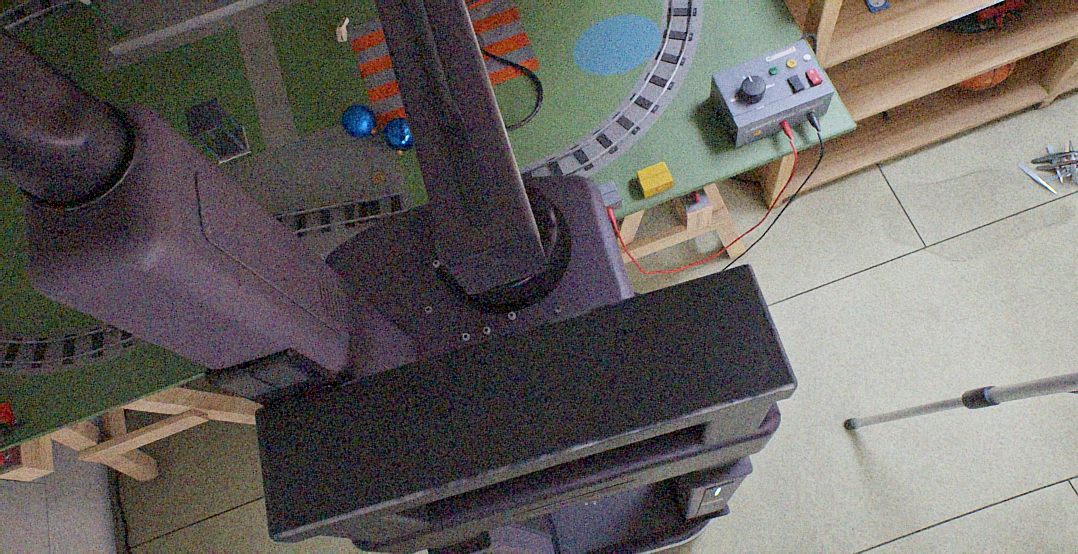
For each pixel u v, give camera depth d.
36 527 1.841
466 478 0.630
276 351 0.595
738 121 1.296
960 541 1.810
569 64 1.461
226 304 0.510
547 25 1.497
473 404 0.650
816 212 2.122
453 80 0.848
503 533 1.162
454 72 0.851
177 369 1.355
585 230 0.938
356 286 0.953
